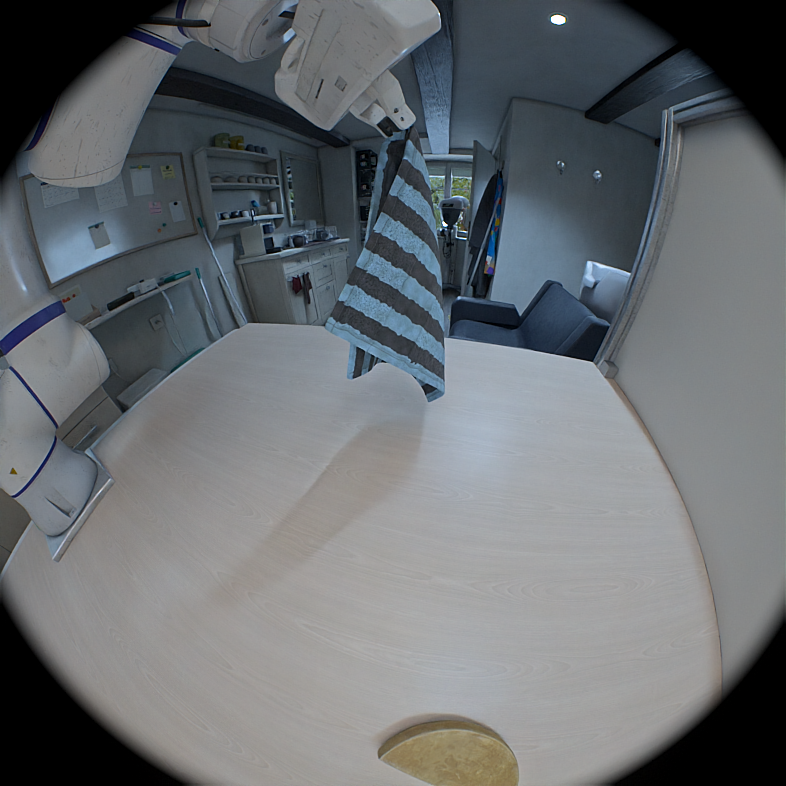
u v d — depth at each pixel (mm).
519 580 205
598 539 224
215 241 1386
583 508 263
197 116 722
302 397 464
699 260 209
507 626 167
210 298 1504
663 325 331
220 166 1127
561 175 1192
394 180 159
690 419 250
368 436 385
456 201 2544
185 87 385
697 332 240
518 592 195
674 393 297
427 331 242
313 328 738
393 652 155
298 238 1799
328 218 2689
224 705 81
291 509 280
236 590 188
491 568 221
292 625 170
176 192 914
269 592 194
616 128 756
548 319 1042
